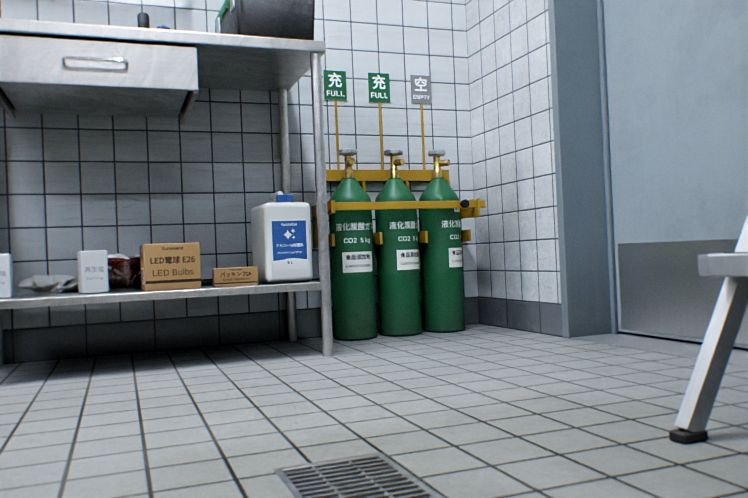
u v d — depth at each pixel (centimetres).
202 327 217.1
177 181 215.6
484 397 125.3
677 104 180.2
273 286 180.8
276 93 227.2
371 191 237.9
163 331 213.1
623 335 199.9
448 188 231.2
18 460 97.4
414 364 165.7
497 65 232.9
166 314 213.5
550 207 207.4
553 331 208.3
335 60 234.6
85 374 172.4
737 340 165.2
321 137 185.4
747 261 87.7
